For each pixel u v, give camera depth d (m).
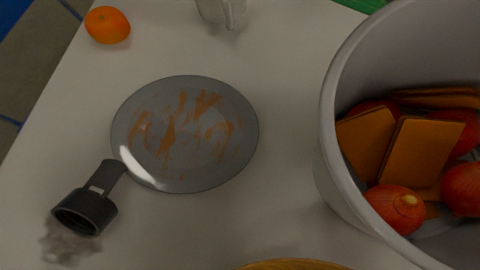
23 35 1.413
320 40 0.540
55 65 1.370
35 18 1.435
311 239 0.456
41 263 0.457
